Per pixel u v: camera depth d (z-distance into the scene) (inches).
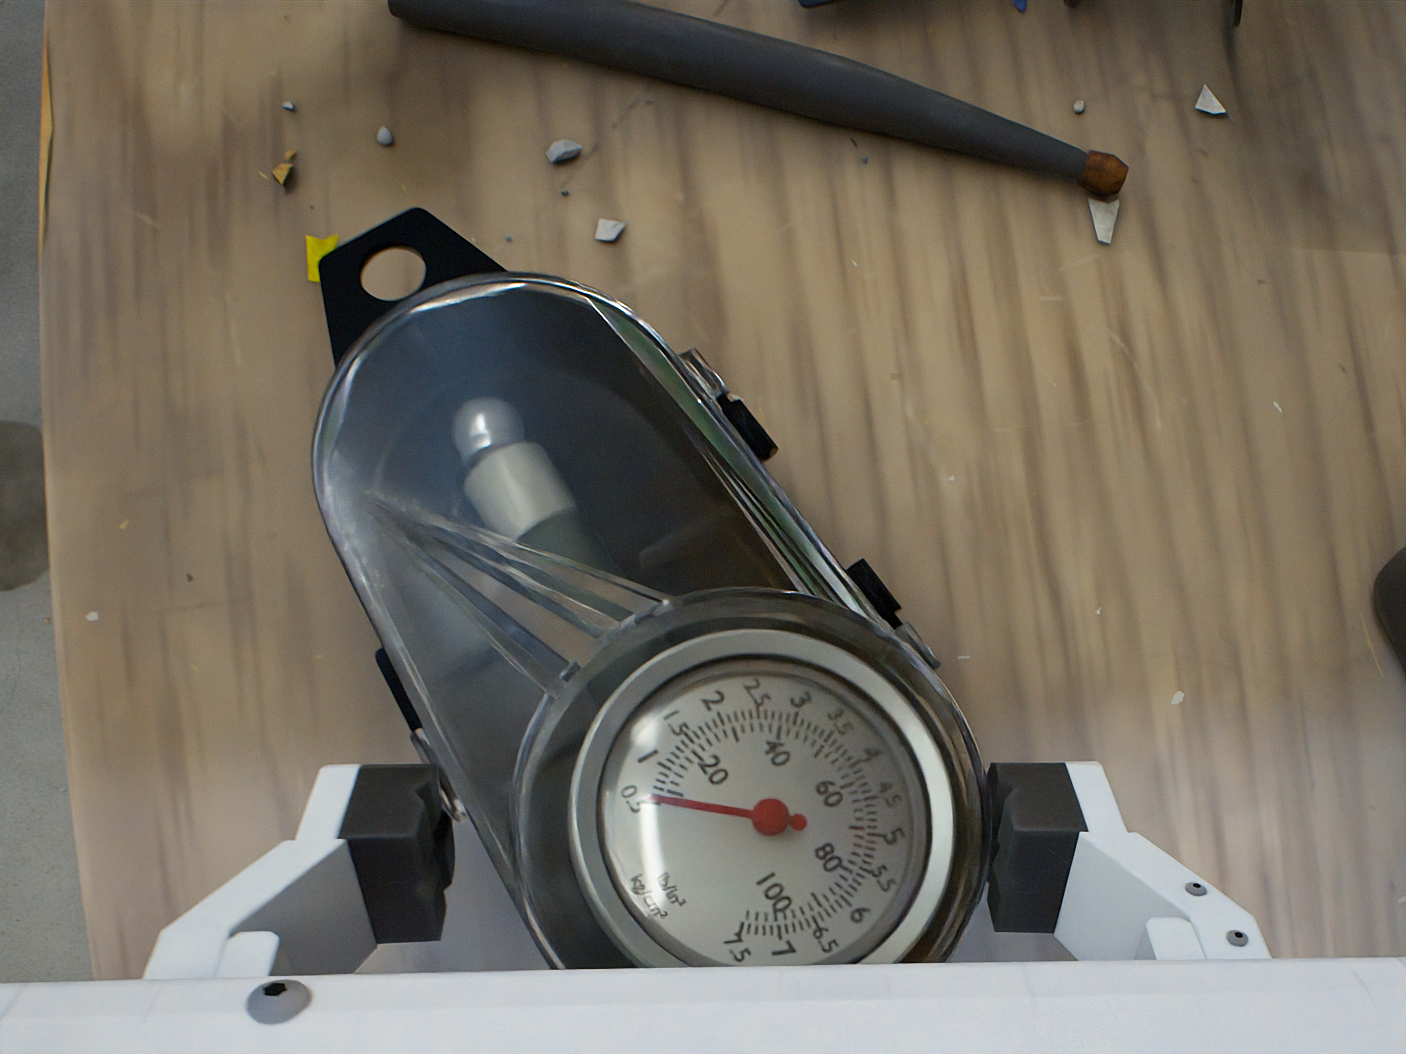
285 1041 4.24
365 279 6.72
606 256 6.97
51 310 6.37
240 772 6.76
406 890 5.81
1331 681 7.93
